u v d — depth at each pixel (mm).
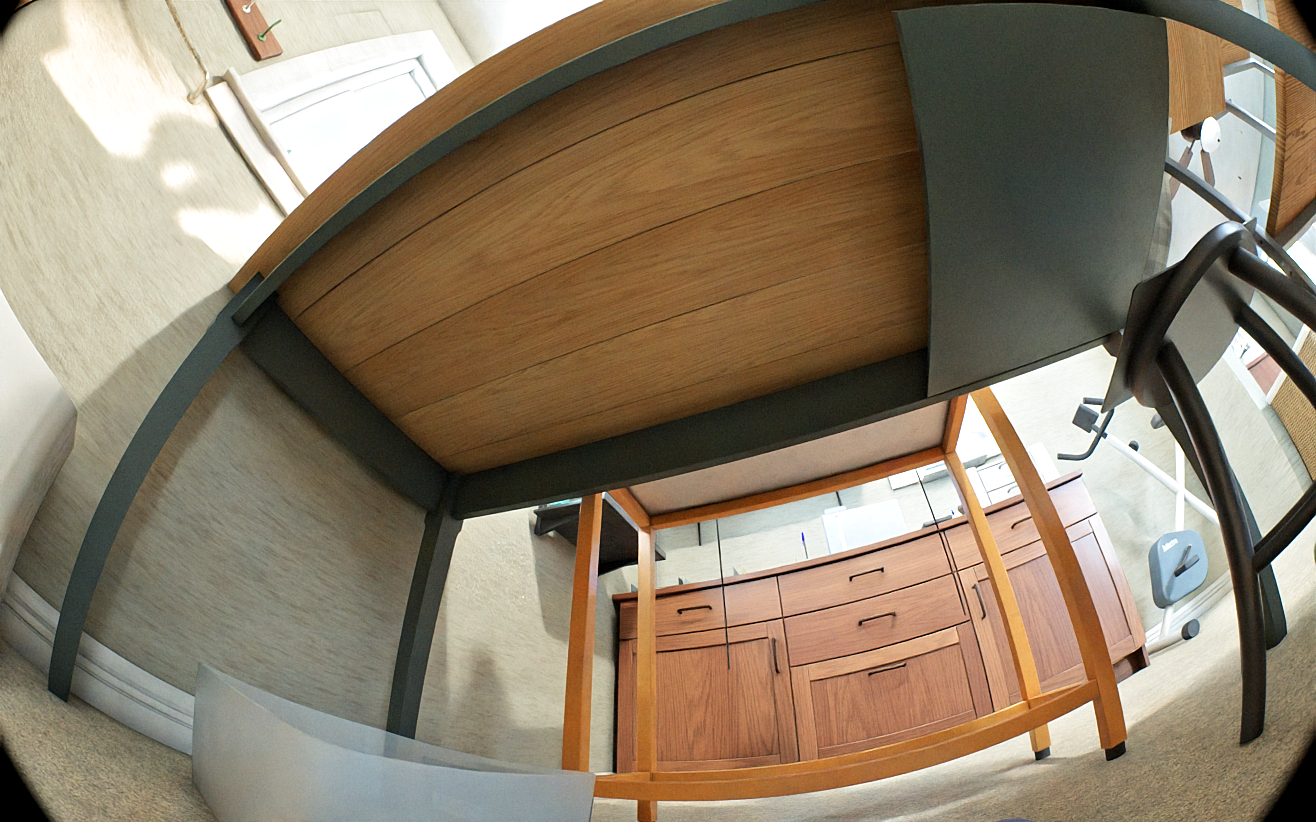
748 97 428
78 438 248
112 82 228
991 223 401
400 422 812
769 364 714
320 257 544
